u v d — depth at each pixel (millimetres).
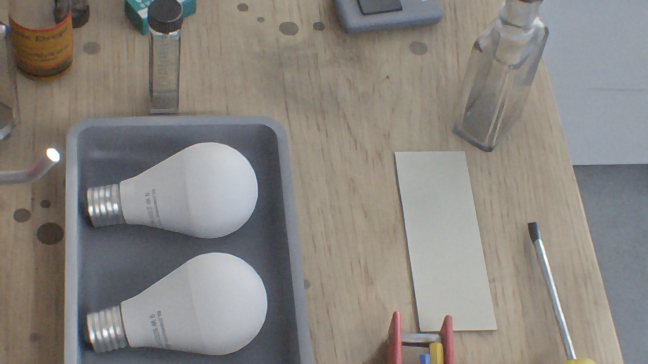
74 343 799
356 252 894
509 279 894
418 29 1018
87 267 858
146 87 958
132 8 978
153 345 812
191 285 797
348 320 863
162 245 876
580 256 911
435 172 937
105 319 809
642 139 2042
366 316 866
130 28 988
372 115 964
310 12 1016
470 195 929
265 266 875
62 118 934
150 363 826
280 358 836
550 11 1801
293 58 988
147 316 803
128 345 815
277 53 989
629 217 2082
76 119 934
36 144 918
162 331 801
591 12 1811
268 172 915
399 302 874
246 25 1002
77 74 958
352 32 996
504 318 876
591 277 901
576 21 1821
